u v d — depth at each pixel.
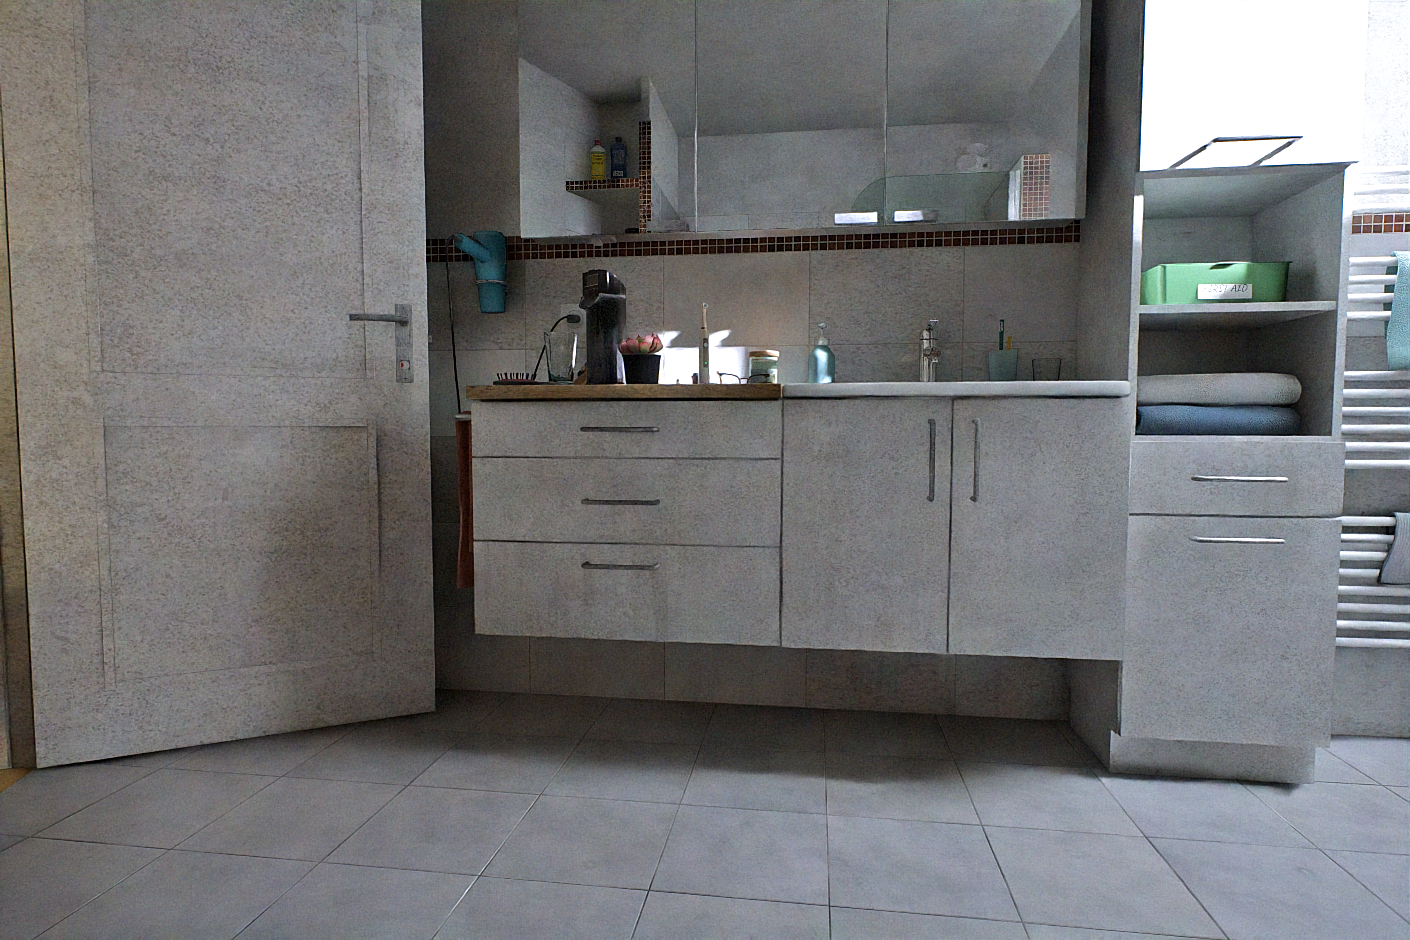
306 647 1.944
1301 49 1.557
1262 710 1.641
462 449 1.880
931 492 1.567
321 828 1.495
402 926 1.201
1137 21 1.626
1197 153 1.595
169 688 1.826
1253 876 1.337
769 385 1.627
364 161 1.934
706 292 2.113
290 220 1.878
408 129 1.977
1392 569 1.816
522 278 2.183
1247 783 1.688
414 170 1.988
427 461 2.041
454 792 1.644
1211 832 1.483
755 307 2.097
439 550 2.268
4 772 1.718
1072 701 1.999
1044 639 1.591
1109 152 1.775
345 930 1.191
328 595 1.958
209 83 1.794
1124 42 1.694
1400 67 1.855
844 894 1.284
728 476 1.663
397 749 1.864
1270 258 1.831
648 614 1.706
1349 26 1.543
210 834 1.473
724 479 1.665
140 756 1.822
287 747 1.875
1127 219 1.669
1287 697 1.633
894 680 2.104
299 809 1.570
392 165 1.966
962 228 1.988
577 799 1.613
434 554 2.271
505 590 1.750
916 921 1.214
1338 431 1.606
